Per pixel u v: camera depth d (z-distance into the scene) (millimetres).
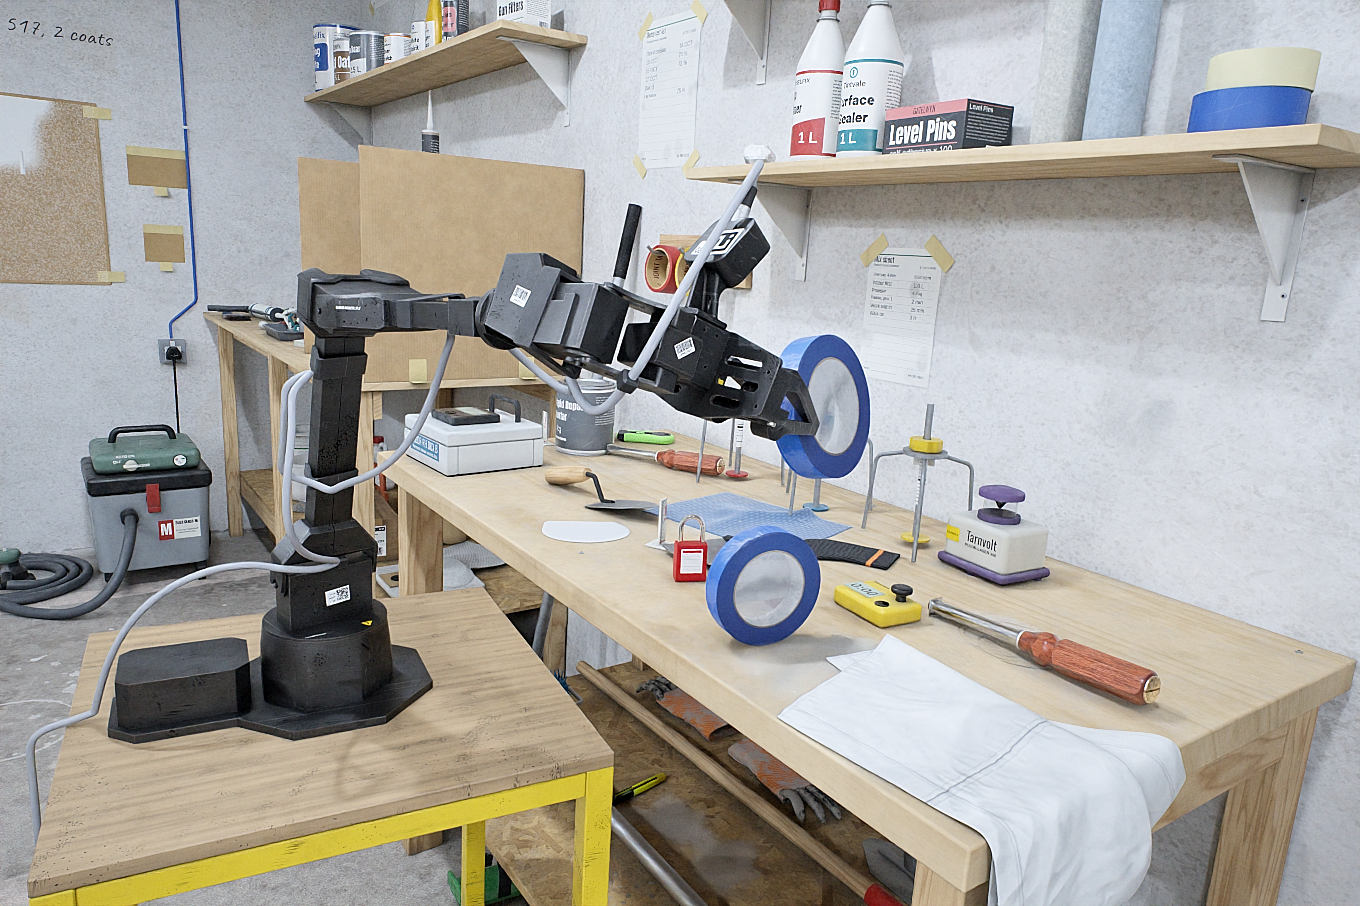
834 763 730
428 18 2614
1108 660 855
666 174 1954
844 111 1366
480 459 1540
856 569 1174
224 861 746
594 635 2384
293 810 778
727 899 1340
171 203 3301
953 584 1139
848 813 1562
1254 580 1064
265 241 3498
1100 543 1214
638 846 1382
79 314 3217
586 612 1053
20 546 3265
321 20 3449
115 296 3265
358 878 1738
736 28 1731
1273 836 1009
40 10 2990
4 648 2580
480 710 957
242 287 3487
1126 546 1185
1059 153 1003
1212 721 827
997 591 1124
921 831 661
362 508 2112
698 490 1517
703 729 1774
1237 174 1044
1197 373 1096
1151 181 1123
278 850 764
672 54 1900
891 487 1505
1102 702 851
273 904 1662
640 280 2070
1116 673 841
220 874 747
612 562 1150
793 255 1652
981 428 1352
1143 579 1171
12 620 2758
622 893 1340
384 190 1971
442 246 2067
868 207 1497
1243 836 1017
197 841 734
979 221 1327
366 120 3505
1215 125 937
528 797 862
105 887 709
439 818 825
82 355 3247
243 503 3652
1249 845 1013
